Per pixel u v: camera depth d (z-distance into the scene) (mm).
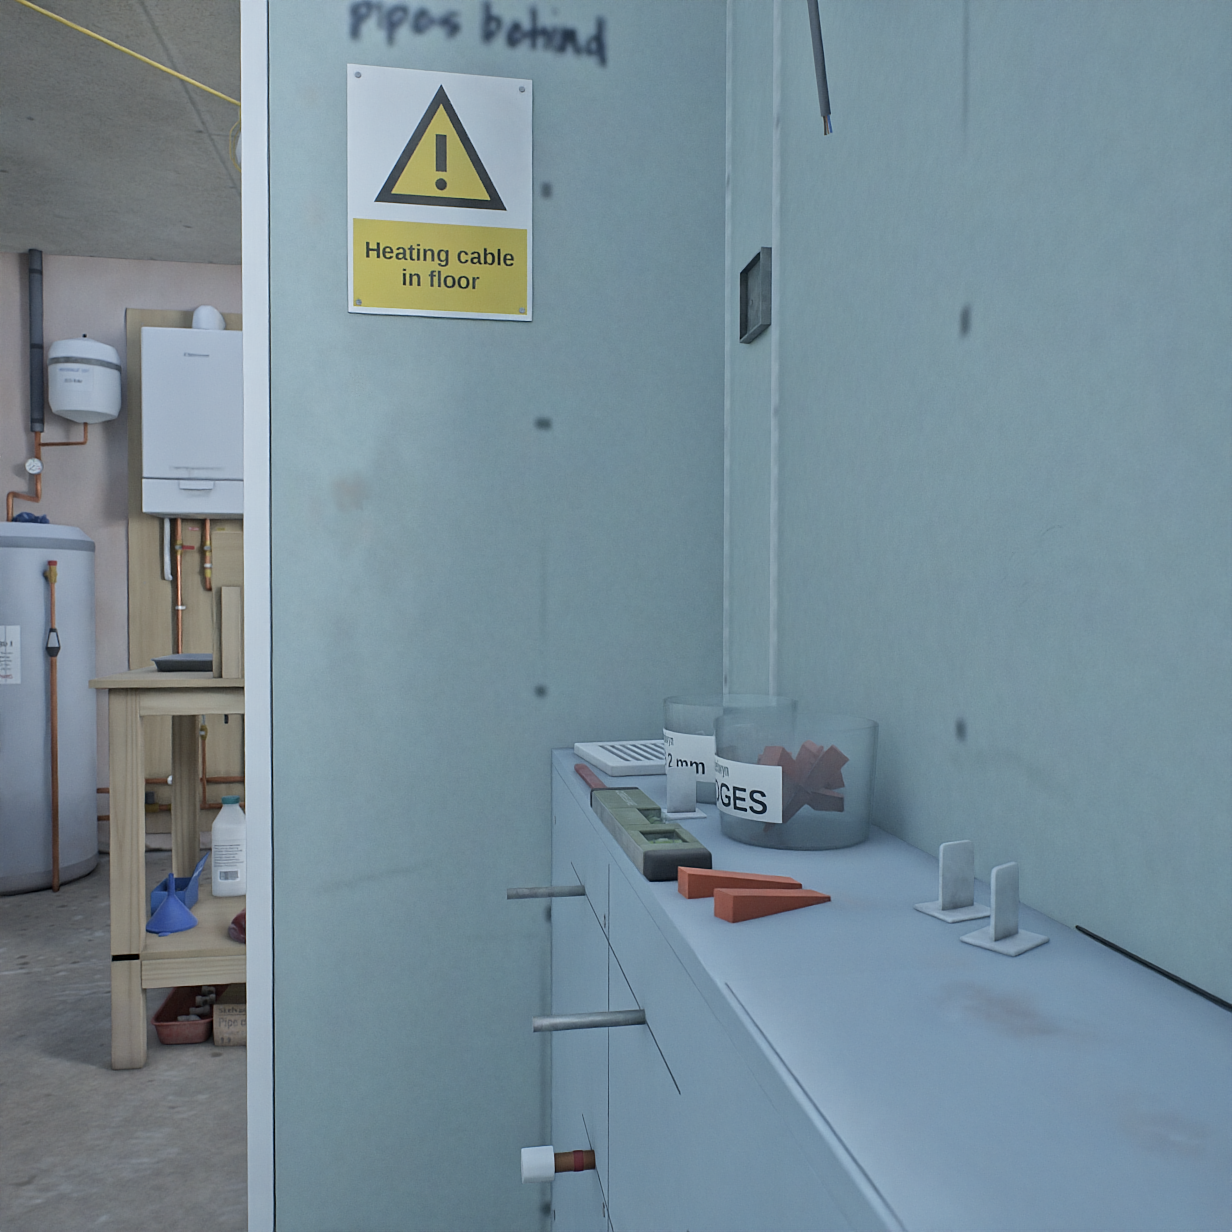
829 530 892
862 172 820
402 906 1178
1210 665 447
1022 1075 371
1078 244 540
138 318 4043
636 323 1208
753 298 1102
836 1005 435
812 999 442
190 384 3818
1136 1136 329
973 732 648
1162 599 477
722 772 742
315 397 1148
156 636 4083
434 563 1175
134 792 2199
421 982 1184
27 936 3082
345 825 1165
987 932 527
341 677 1160
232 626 2197
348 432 1155
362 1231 1180
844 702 859
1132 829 498
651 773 1014
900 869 660
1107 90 516
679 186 1213
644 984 632
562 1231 1088
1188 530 460
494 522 1185
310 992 1163
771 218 1050
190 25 2401
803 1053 389
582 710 1208
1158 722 480
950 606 678
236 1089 2123
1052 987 456
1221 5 440
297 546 1149
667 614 1223
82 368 3798
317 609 1154
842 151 861
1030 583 585
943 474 687
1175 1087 363
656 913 596
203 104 2783
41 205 3500
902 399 749
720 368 1227
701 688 1232
